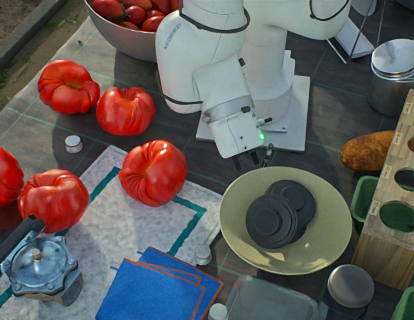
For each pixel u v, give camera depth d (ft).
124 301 3.016
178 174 3.307
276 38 3.391
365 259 3.088
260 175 3.359
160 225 3.353
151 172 3.243
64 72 3.733
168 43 2.780
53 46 8.218
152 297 3.034
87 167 3.616
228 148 3.087
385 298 3.125
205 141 3.762
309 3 3.011
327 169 3.641
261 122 3.211
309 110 3.949
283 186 3.275
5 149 3.398
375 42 4.381
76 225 3.340
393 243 2.920
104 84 4.062
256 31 3.349
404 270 3.028
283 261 3.142
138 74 4.131
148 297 3.034
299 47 4.339
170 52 2.796
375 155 3.514
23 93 3.975
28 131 3.786
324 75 4.157
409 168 3.220
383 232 2.956
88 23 4.446
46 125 3.820
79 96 3.700
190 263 3.206
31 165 3.618
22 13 8.626
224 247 3.286
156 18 4.015
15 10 8.662
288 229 3.123
